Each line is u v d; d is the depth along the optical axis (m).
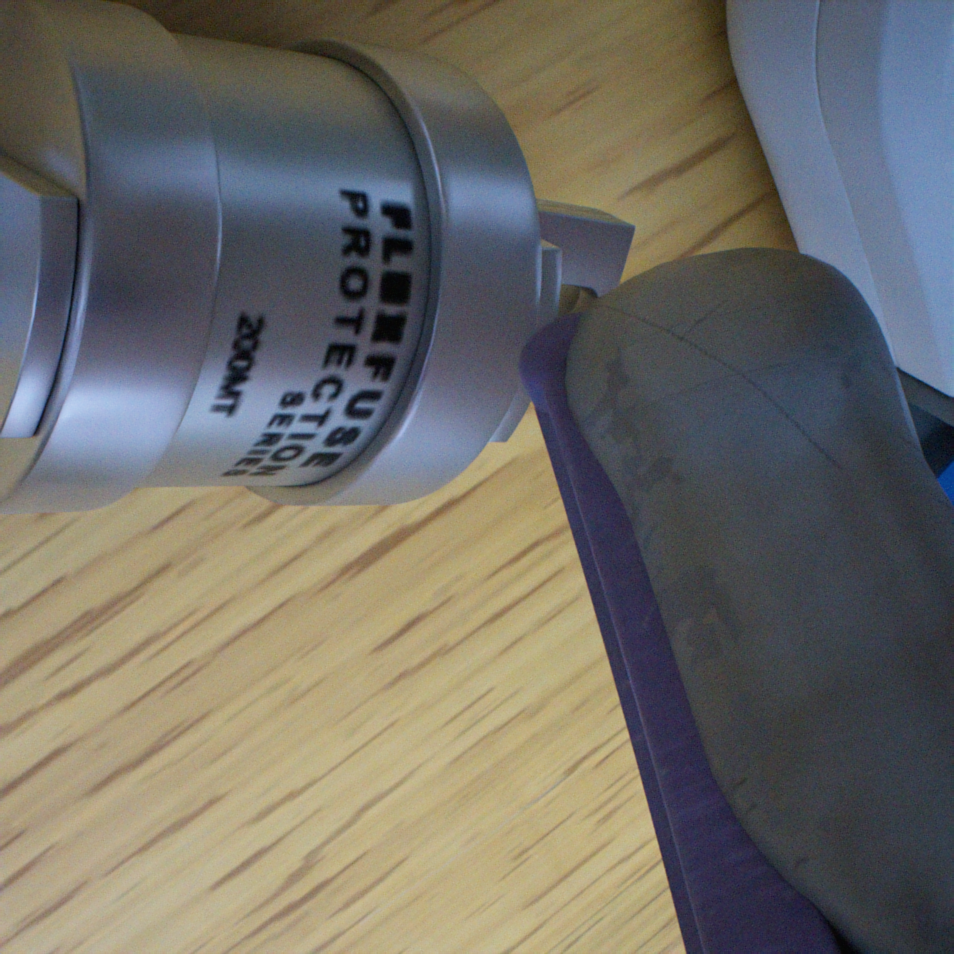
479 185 0.089
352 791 0.151
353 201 0.085
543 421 0.062
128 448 0.084
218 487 0.124
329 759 0.147
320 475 0.098
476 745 0.156
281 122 0.084
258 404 0.088
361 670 0.143
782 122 0.119
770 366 0.053
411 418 0.092
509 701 0.156
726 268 0.058
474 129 0.090
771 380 0.053
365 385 0.090
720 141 0.131
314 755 0.145
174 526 0.124
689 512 0.052
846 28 0.106
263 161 0.082
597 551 0.054
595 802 0.172
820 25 0.108
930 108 0.106
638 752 0.051
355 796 0.151
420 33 0.111
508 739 0.159
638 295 0.059
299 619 0.136
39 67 0.078
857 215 0.121
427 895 0.165
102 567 0.123
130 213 0.077
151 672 0.131
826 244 0.129
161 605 0.127
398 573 0.139
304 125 0.084
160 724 0.134
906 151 0.110
